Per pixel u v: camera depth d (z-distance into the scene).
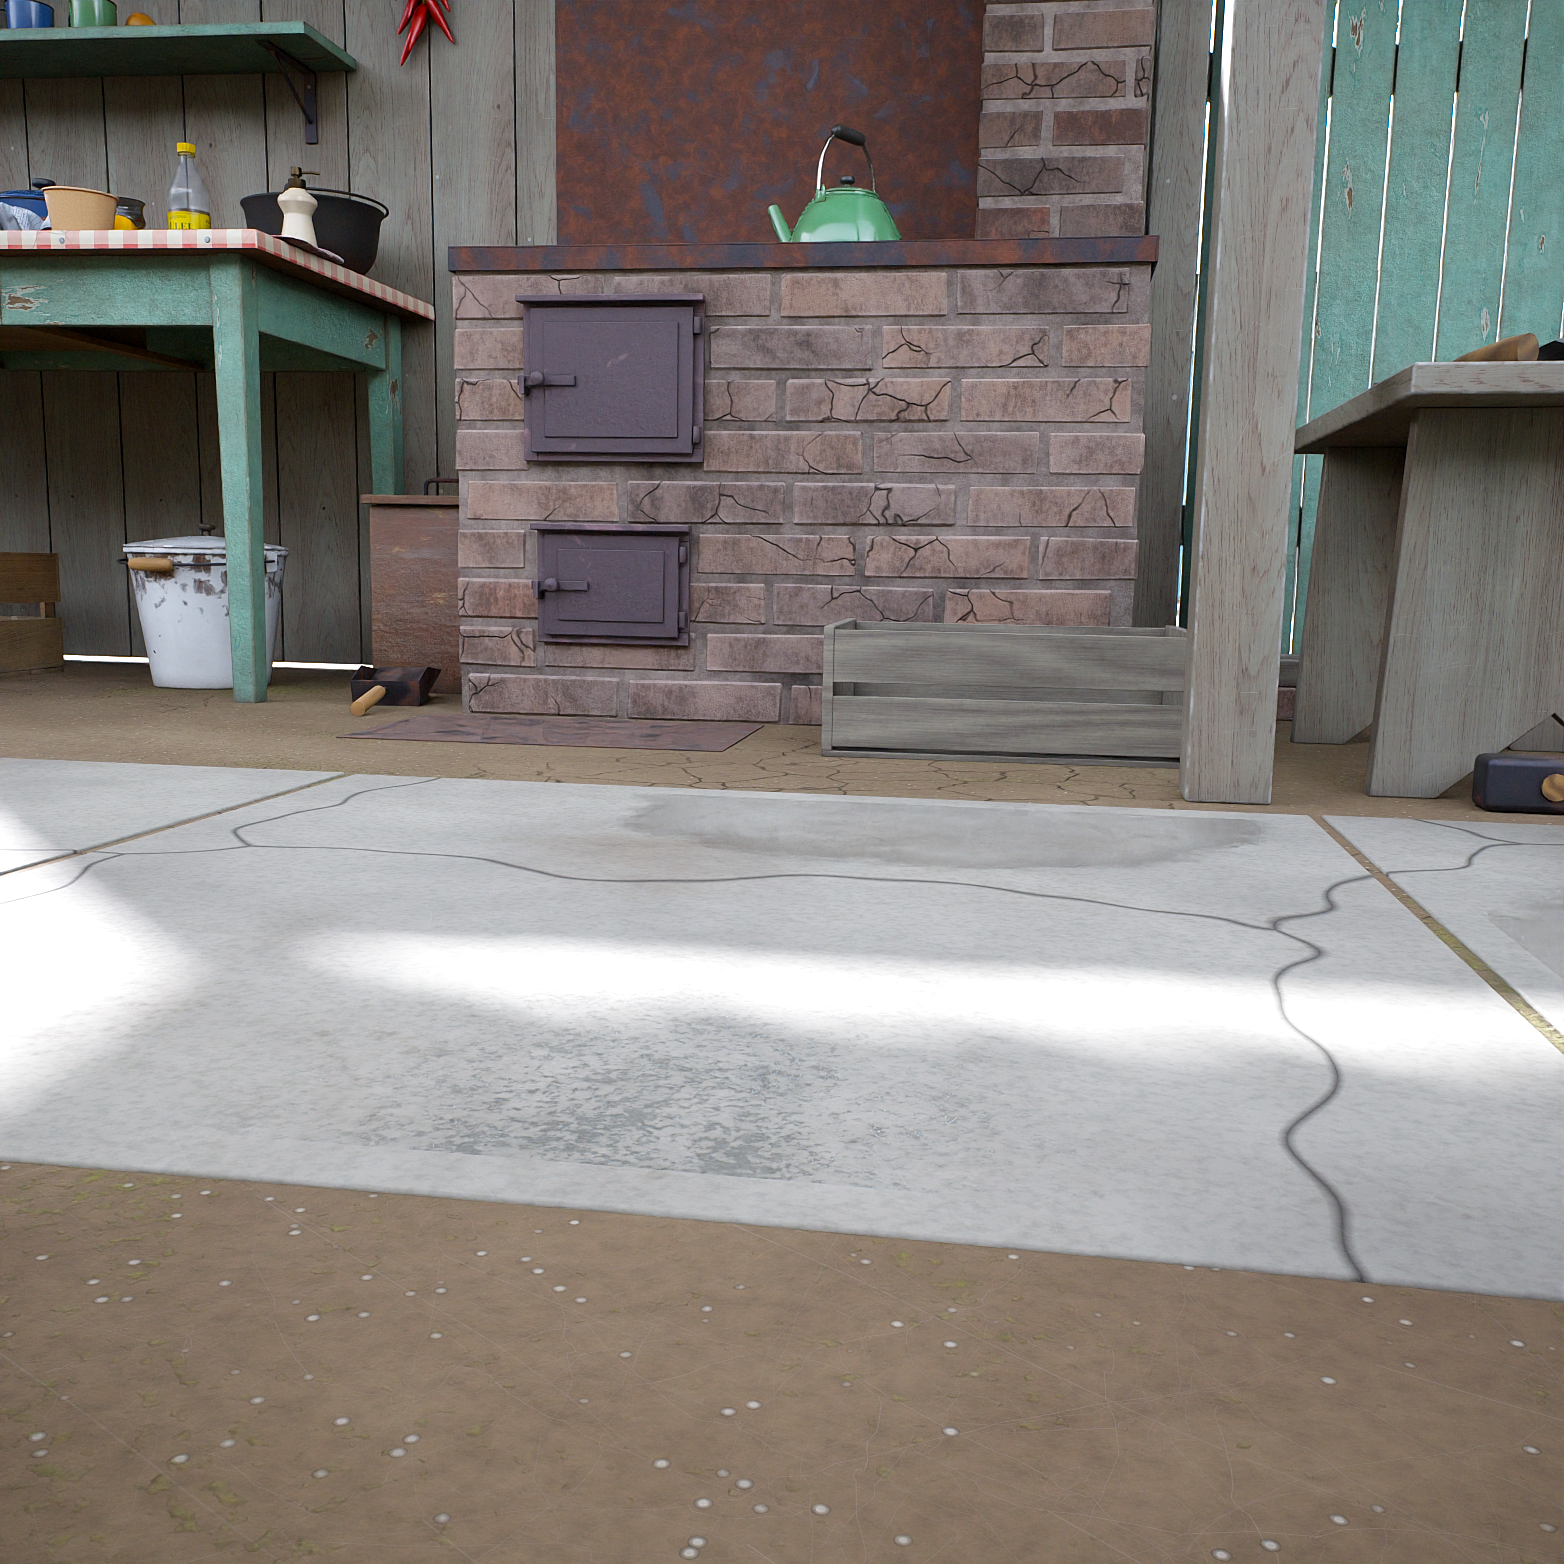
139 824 1.390
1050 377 2.242
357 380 3.147
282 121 3.099
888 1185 0.613
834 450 2.305
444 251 3.079
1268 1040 0.814
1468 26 2.849
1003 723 1.959
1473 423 1.657
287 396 3.176
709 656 2.380
